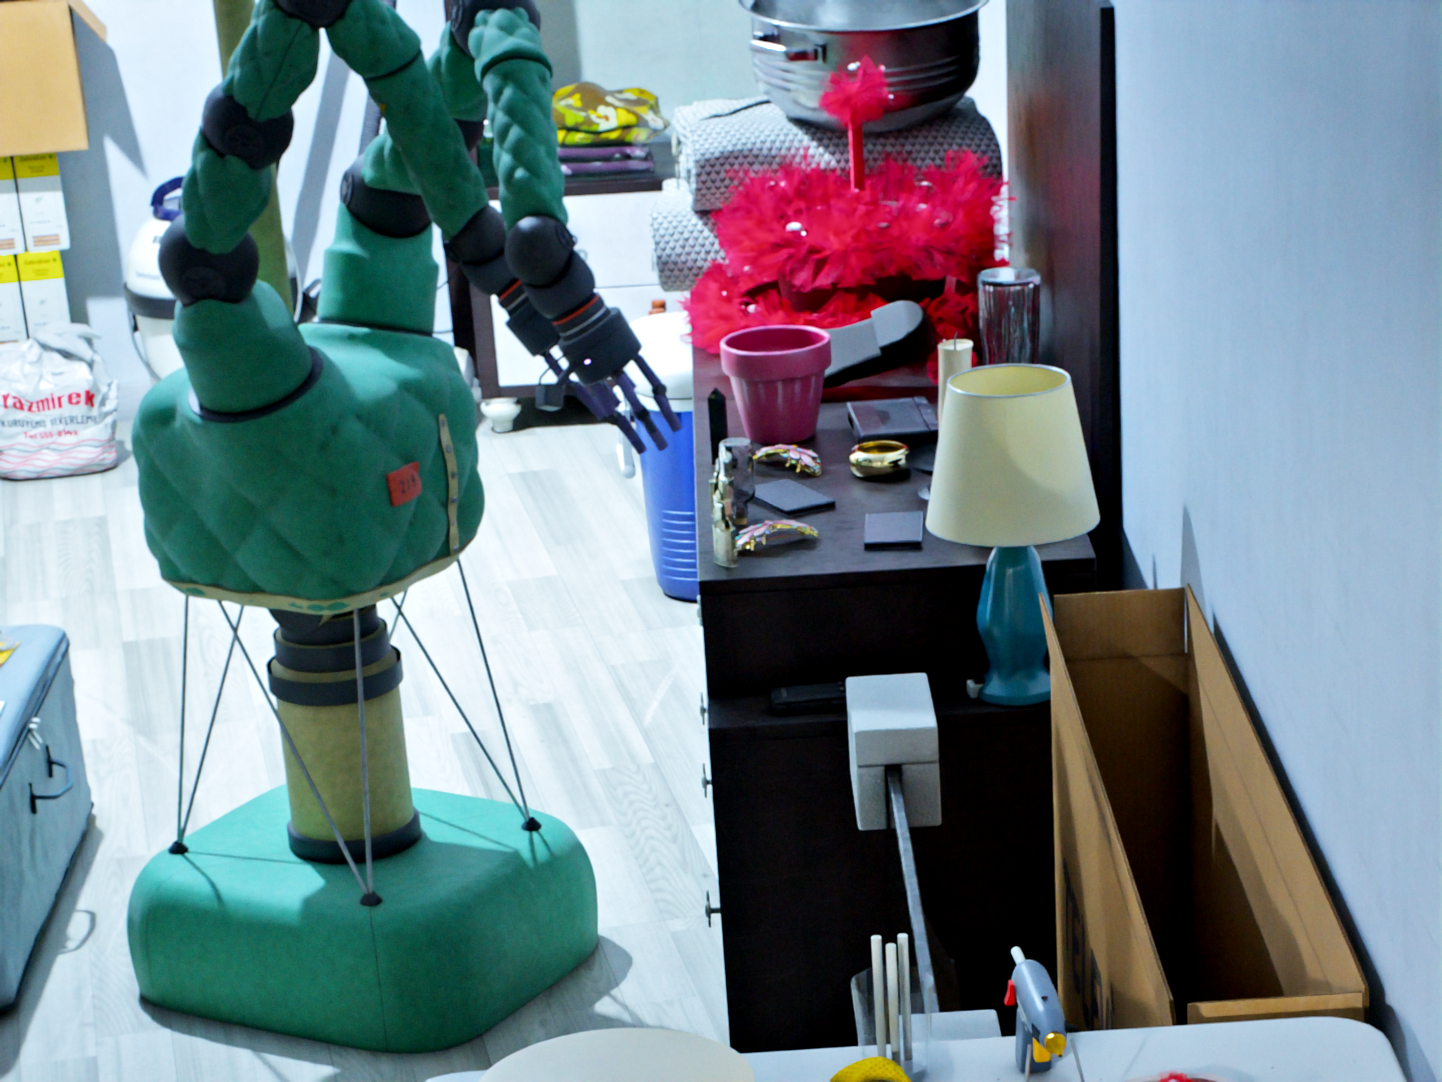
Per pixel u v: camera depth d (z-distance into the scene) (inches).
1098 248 167.45
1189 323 143.27
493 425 273.48
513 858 174.95
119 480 266.12
